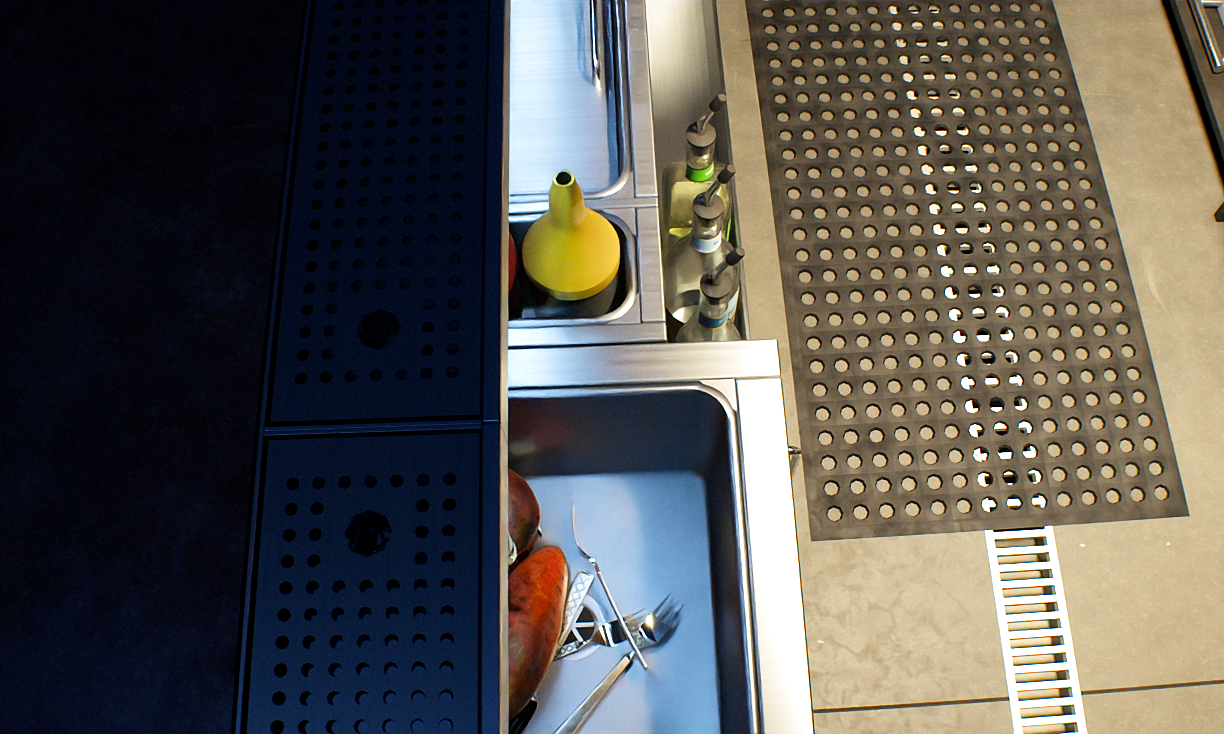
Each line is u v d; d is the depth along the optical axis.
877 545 1.796
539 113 1.280
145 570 0.681
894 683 1.704
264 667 0.657
